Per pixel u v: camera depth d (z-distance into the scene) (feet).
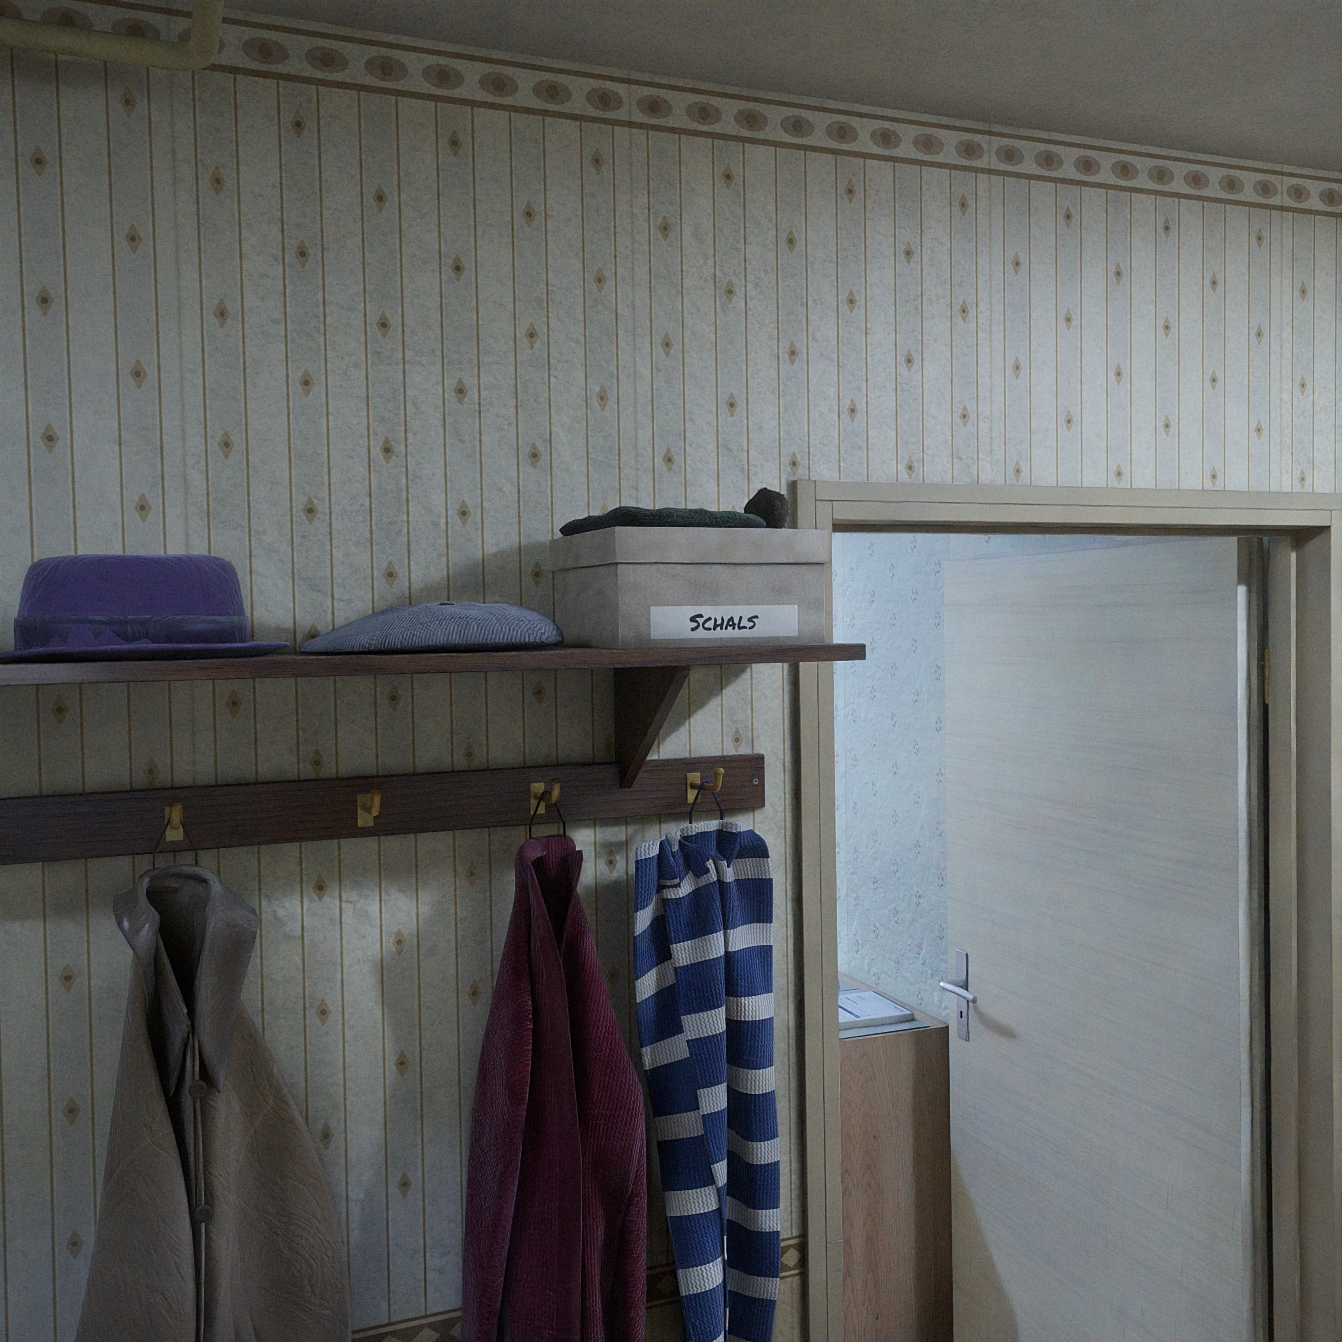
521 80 5.182
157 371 4.717
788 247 5.632
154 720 4.742
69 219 4.602
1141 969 8.045
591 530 4.864
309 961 4.965
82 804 4.614
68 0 4.586
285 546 4.894
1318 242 6.737
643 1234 5.143
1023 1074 9.176
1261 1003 7.329
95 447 4.649
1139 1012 8.074
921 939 11.097
